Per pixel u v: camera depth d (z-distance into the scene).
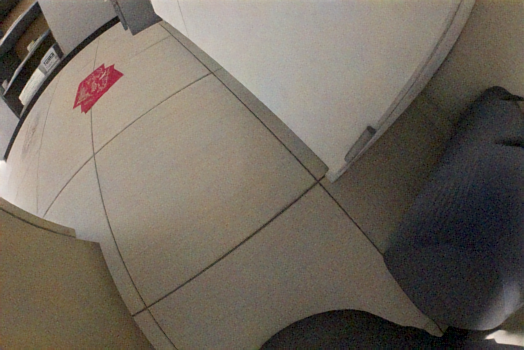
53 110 0.377
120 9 0.393
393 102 0.094
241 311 0.194
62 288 0.085
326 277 0.213
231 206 0.253
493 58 0.135
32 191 0.238
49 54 0.359
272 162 0.281
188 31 0.310
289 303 0.200
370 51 0.084
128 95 0.355
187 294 0.200
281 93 0.194
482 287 0.061
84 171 0.271
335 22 0.088
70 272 0.117
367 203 0.255
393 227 0.239
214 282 0.210
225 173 0.274
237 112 0.322
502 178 0.069
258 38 0.159
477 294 0.066
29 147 0.310
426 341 0.063
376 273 0.212
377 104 0.104
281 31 0.130
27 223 0.072
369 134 0.120
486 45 0.135
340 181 0.270
